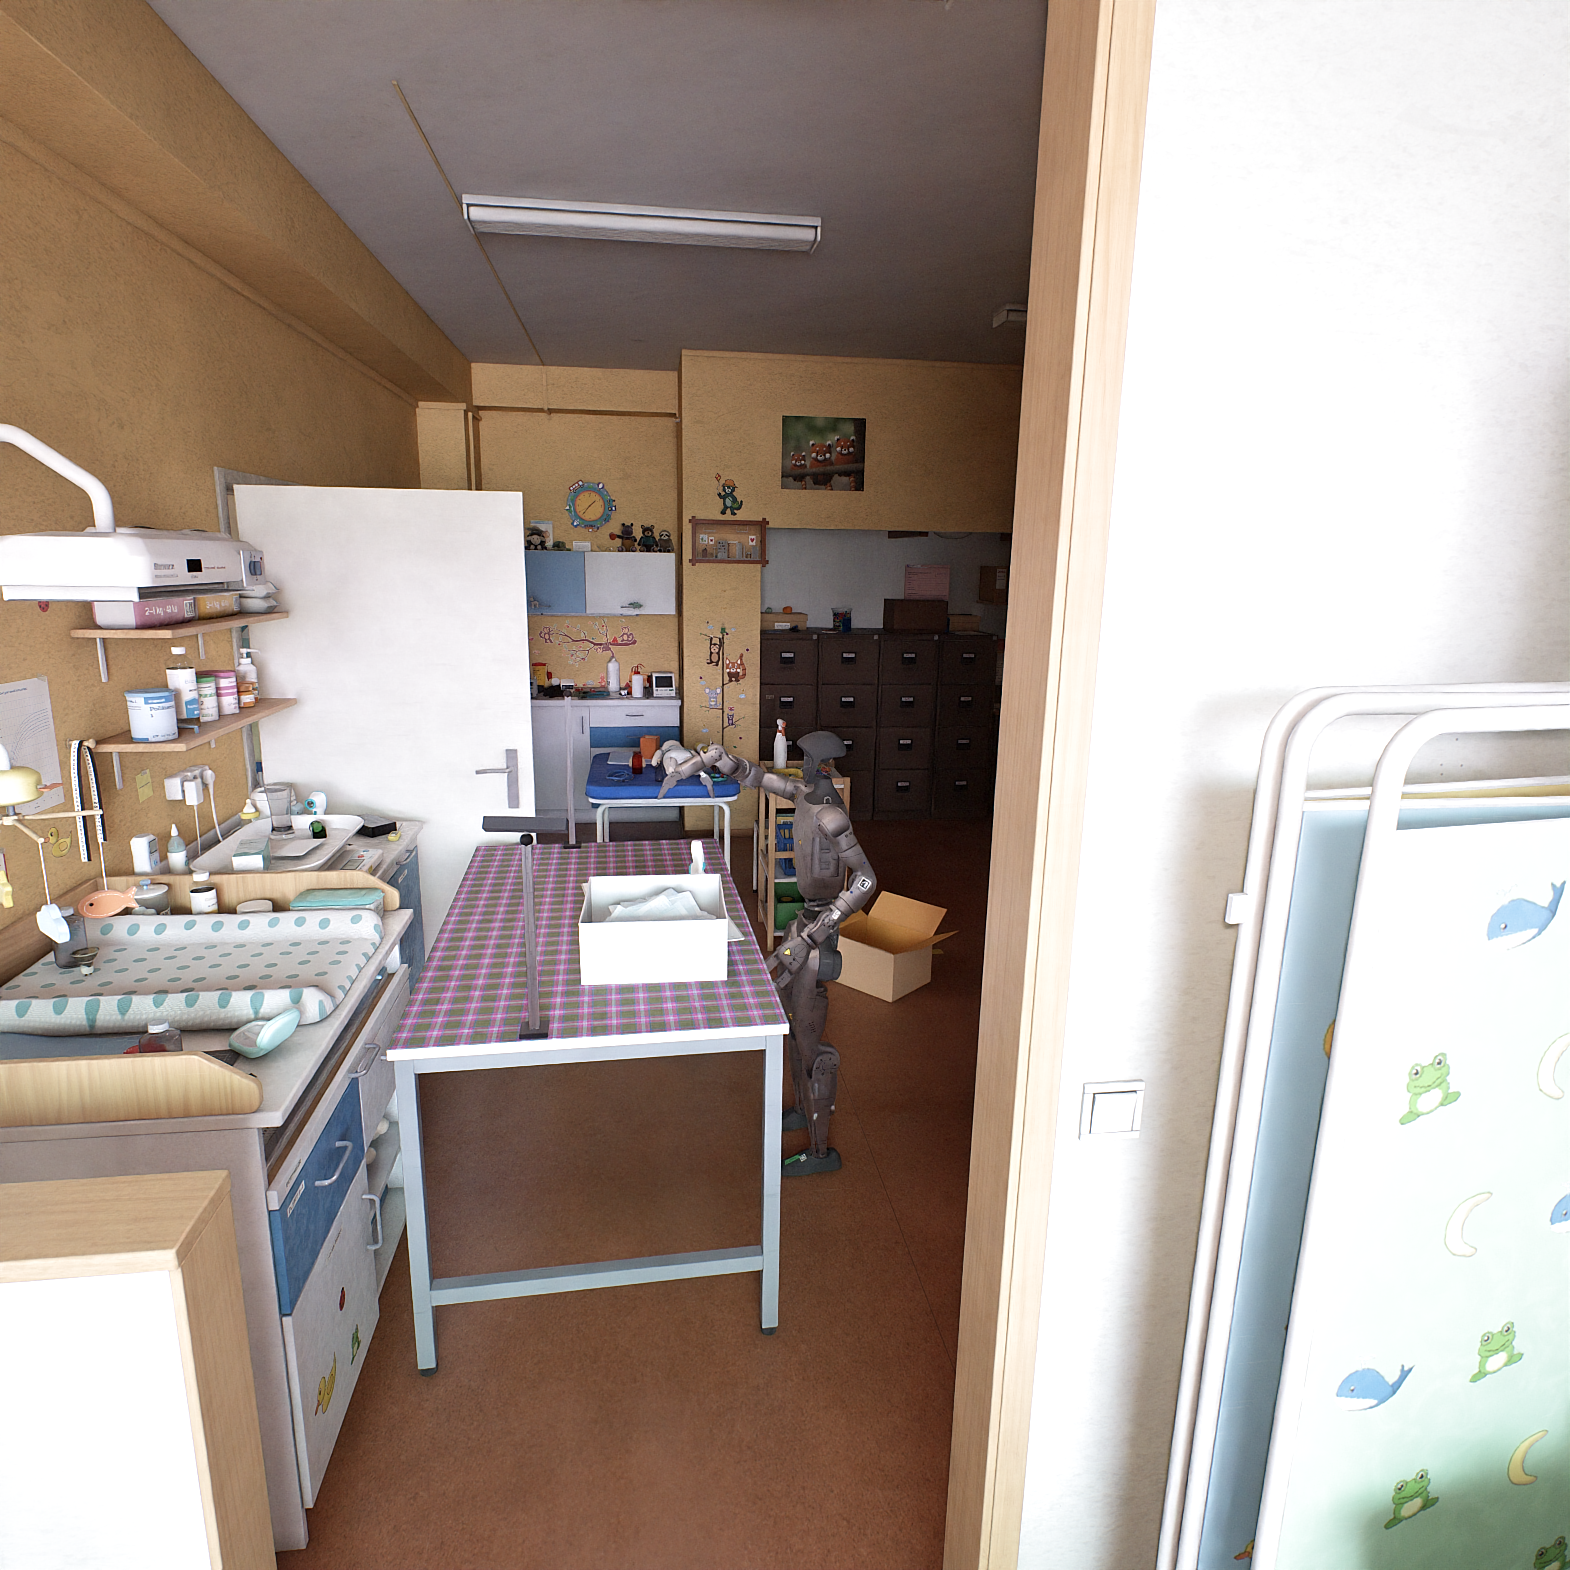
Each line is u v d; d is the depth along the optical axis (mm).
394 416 5457
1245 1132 1014
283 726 3390
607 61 2416
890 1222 2731
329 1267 1912
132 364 2652
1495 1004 925
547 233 3490
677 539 6942
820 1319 2379
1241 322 1059
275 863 2691
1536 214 1076
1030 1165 1250
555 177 3167
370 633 3361
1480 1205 983
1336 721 1181
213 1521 1204
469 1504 1902
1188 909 1212
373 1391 2153
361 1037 2176
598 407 6448
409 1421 2081
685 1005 2223
